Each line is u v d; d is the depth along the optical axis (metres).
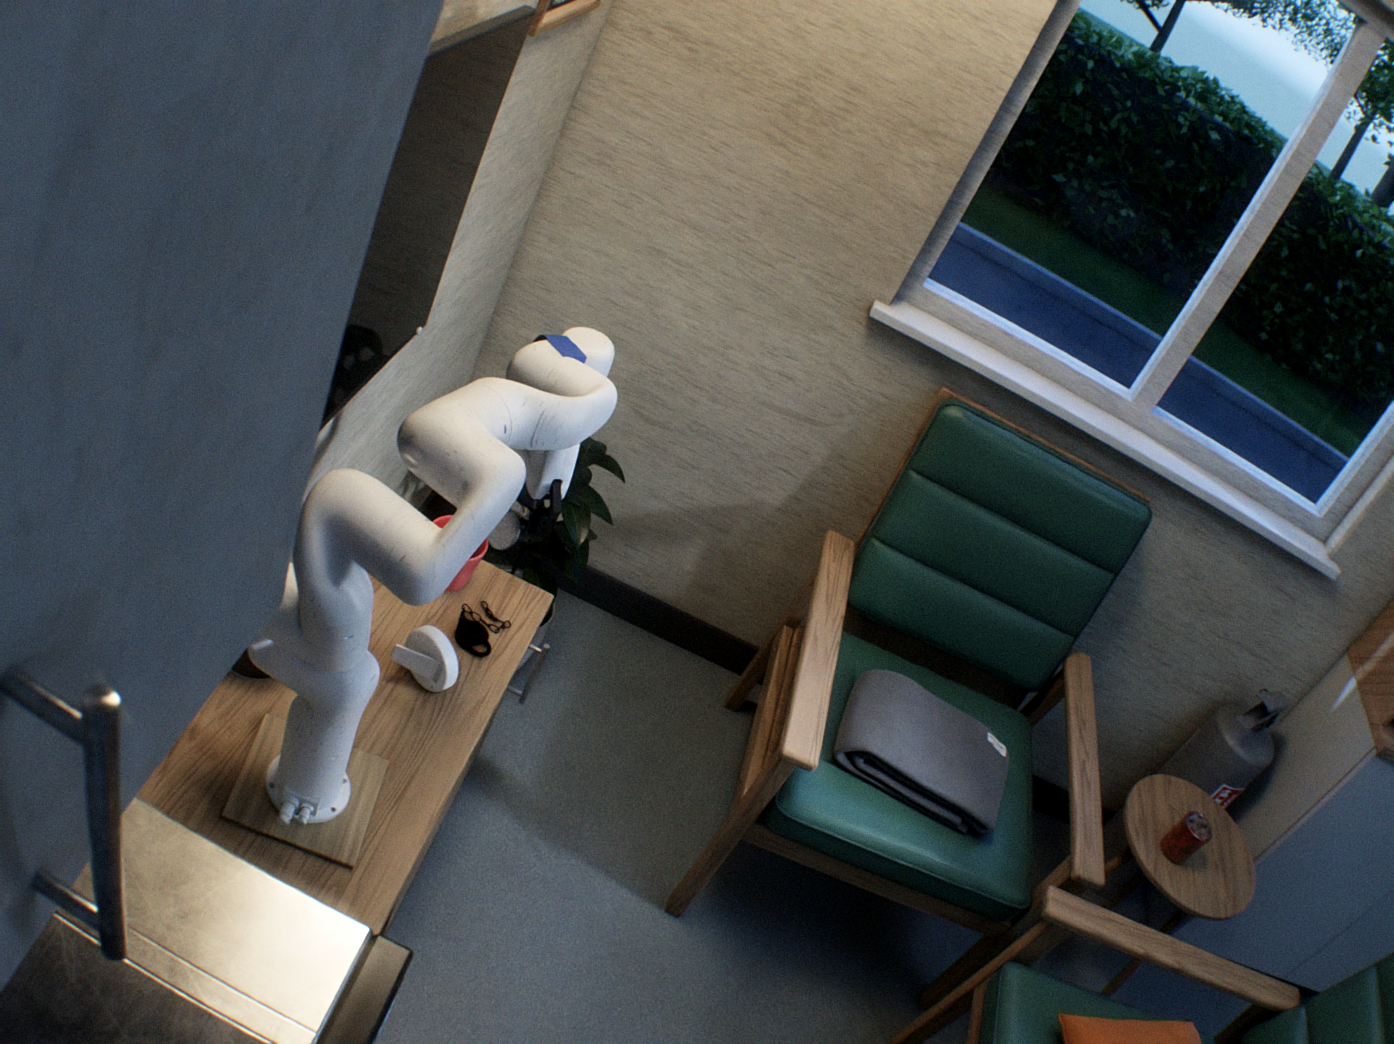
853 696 2.187
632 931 2.172
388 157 0.426
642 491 2.645
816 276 2.265
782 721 2.274
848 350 2.337
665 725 2.638
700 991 2.119
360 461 1.958
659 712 2.662
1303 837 2.308
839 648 2.356
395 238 1.336
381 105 0.390
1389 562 2.271
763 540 2.642
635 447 2.584
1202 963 1.830
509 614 1.972
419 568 1.126
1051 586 2.320
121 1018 0.589
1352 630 2.390
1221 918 2.094
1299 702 2.532
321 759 1.419
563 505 2.246
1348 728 2.276
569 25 1.833
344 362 1.380
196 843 0.711
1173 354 2.232
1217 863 2.219
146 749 0.453
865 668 2.329
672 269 2.328
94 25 0.199
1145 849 2.168
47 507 0.282
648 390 2.497
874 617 2.407
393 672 1.770
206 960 0.649
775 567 2.675
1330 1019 1.662
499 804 2.284
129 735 0.425
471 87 1.310
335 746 1.409
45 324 0.241
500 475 1.166
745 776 2.149
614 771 2.474
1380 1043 1.521
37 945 0.596
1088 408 2.307
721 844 2.084
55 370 0.256
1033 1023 1.773
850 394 2.390
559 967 2.044
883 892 2.083
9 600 0.279
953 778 2.079
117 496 0.328
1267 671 2.511
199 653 0.478
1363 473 2.249
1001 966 1.933
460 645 1.868
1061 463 2.245
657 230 2.288
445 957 1.963
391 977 0.703
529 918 2.103
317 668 1.331
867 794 2.057
